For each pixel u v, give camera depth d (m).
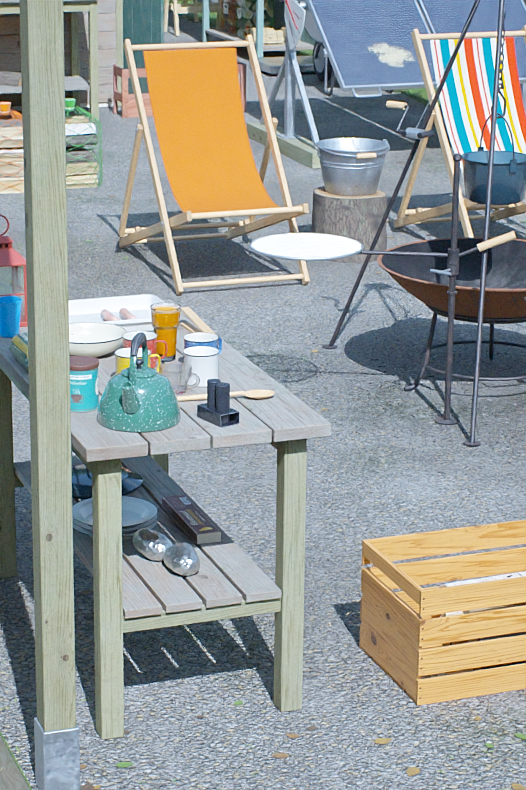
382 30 11.768
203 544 5.058
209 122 9.165
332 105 13.744
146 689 4.996
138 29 13.799
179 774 4.575
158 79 9.134
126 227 10.025
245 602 4.770
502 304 7.081
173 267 8.736
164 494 5.404
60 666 4.383
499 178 7.179
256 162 11.720
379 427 7.009
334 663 5.152
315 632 5.337
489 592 4.900
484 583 4.888
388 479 6.495
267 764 4.625
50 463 4.241
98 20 13.403
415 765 4.628
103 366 5.068
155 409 4.563
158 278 9.028
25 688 4.995
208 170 9.062
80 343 5.074
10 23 13.207
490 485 6.450
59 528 4.290
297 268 9.235
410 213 9.857
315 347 7.973
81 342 5.179
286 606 4.798
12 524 5.633
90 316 5.519
